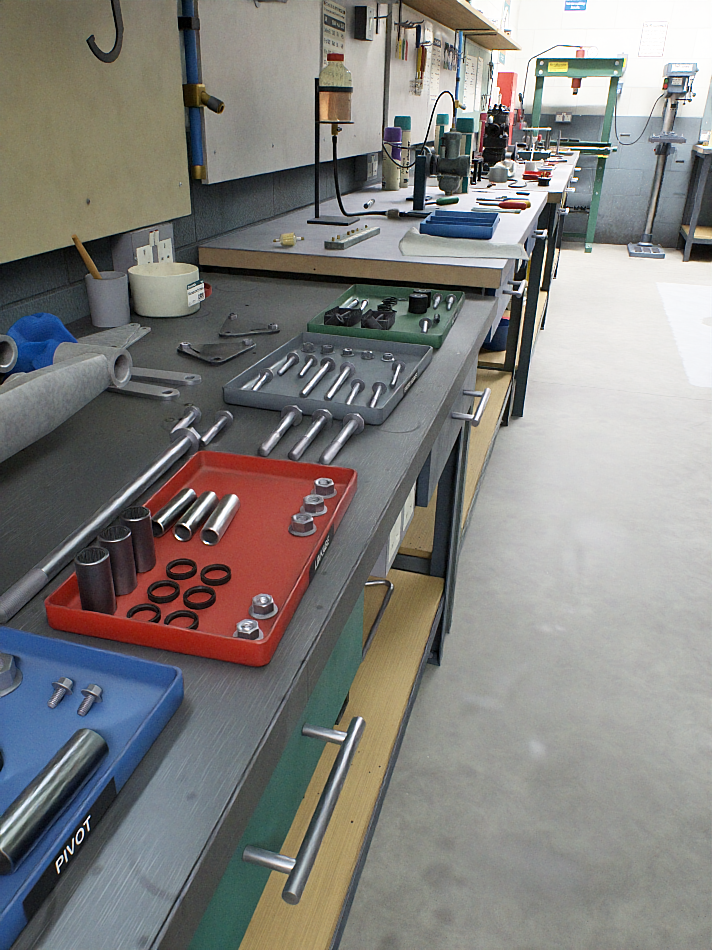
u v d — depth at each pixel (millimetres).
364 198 2431
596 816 1381
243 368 1016
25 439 681
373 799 1143
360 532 632
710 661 1775
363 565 606
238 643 471
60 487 696
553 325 4490
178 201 1447
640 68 6548
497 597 1992
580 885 1258
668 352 4030
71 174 1136
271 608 521
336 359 1048
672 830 1357
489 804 1401
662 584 2059
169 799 387
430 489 1040
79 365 753
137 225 1325
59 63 1076
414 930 1184
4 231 1020
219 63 1524
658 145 6508
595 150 6598
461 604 1961
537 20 6622
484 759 1497
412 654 1446
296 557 590
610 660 1772
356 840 1079
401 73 2913
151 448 777
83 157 1157
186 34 1390
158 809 382
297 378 973
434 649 1782
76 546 582
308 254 1520
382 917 1203
